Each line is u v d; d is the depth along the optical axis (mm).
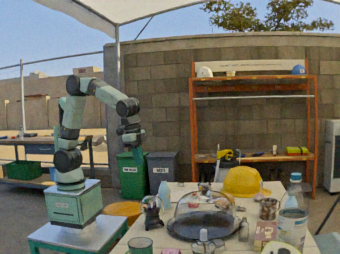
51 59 4490
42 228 1388
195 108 3881
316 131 3224
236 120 3888
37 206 3470
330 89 3569
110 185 4354
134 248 847
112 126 4262
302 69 3294
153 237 1090
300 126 3703
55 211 1304
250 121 3844
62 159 1312
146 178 3894
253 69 3698
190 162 4066
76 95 1290
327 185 3406
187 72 3968
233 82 3850
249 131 3858
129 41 4081
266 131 3808
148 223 1159
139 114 4163
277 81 3722
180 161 4092
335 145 3235
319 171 3687
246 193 1511
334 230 2347
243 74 3812
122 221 1523
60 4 2586
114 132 4264
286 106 3722
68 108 1295
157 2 3496
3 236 2487
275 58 3699
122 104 1105
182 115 4032
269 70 3731
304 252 852
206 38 3872
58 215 1303
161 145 4133
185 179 4102
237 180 1540
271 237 914
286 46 3652
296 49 3622
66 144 1315
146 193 3901
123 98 1149
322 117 3624
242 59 3797
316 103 3197
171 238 1075
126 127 1121
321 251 1276
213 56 3876
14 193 3987
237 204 1409
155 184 3719
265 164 3847
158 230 1156
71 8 2806
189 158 4064
